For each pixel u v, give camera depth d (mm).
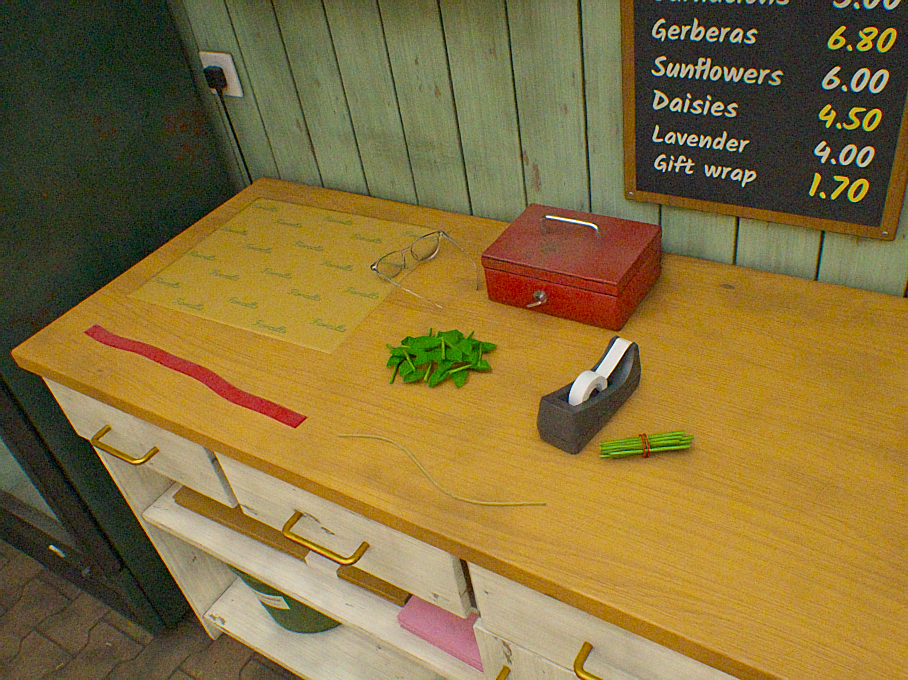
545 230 1233
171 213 1650
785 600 815
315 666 1727
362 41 1385
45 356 1335
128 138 1527
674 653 847
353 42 1397
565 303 1191
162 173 1609
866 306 1138
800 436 975
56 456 1564
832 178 1082
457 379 1134
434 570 1028
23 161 1372
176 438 1224
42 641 1998
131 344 1324
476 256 1379
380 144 1509
